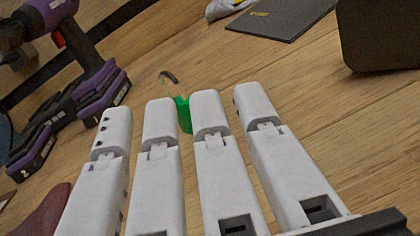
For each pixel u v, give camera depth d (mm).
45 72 843
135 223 69
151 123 113
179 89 307
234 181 79
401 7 197
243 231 66
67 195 375
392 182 165
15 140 808
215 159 89
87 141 516
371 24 215
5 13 737
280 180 77
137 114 479
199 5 747
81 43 538
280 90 308
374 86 236
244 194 74
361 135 205
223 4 617
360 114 221
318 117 246
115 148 104
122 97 578
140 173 87
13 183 585
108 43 787
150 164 91
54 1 478
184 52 603
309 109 260
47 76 849
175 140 107
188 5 746
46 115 663
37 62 804
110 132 111
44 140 592
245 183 78
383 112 209
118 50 797
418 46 209
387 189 164
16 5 729
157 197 77
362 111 222
